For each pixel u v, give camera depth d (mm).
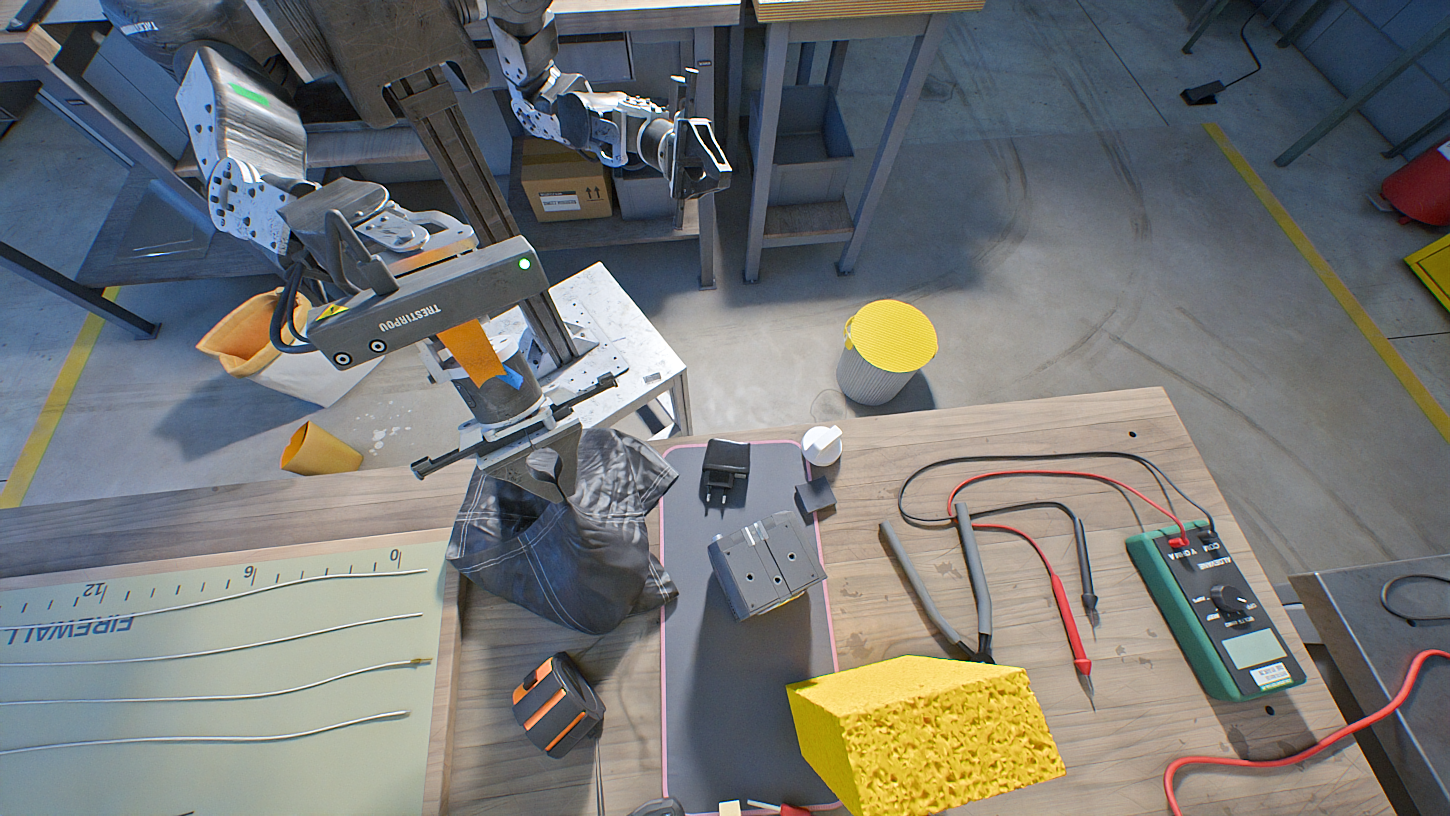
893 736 300
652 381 1103
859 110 2214
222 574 501
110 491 1471
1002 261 1868
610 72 1092
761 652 492
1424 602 520
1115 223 1953
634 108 605
